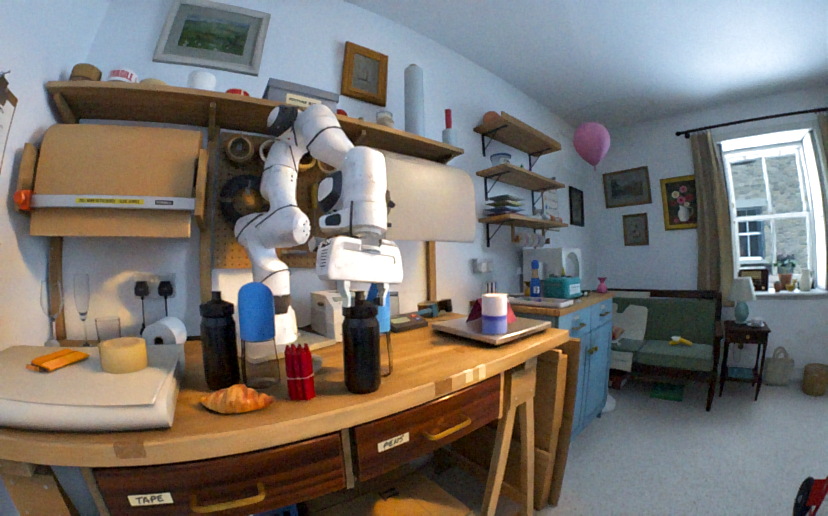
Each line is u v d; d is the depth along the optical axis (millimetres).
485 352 774
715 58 1275
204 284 891
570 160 2651
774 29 761
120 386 328
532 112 2265
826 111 914
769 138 1508
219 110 821
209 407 403
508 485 1001
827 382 831
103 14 588
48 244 561
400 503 835
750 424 1062
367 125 1062
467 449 1355
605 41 1458
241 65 971
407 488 916
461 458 1224
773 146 1583
